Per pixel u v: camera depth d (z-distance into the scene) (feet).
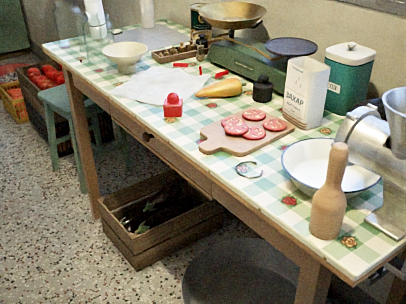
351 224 2.585
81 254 5.986
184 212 6.286
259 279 5.564
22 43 12.129
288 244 2.899
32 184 7.330
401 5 3.516
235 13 4.626
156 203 6.215
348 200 2.770
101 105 4.815
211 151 3.206
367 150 2.409
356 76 3.497
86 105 6.465
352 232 2.529
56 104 6.506
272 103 3.912
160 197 6.228
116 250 6.041
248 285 5.487
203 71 4.544
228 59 4.416
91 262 5.862
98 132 7.915
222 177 3.000
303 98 3.366
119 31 5.601
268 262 5.665
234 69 4.394
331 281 5.316
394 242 2.458
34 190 7.192
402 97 2.352
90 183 6.193
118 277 5.643
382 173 2.393
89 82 4.439
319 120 3.504
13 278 5.651
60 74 8.151
